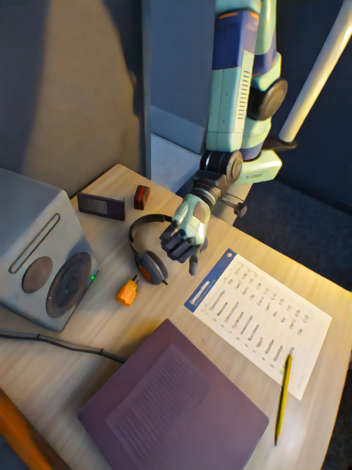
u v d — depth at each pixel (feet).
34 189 1.138
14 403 1.406
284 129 2.707
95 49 1.786
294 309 1.822
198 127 6.062
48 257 1.171
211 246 2.118
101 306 1.767
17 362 1.530
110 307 1.766
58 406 1.410
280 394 1.502
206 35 4.524
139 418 1.214
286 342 1.681
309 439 1.376
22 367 1.515
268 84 1.983
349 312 1.832
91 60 1.806
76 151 2.157
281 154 5.738
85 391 1.460
